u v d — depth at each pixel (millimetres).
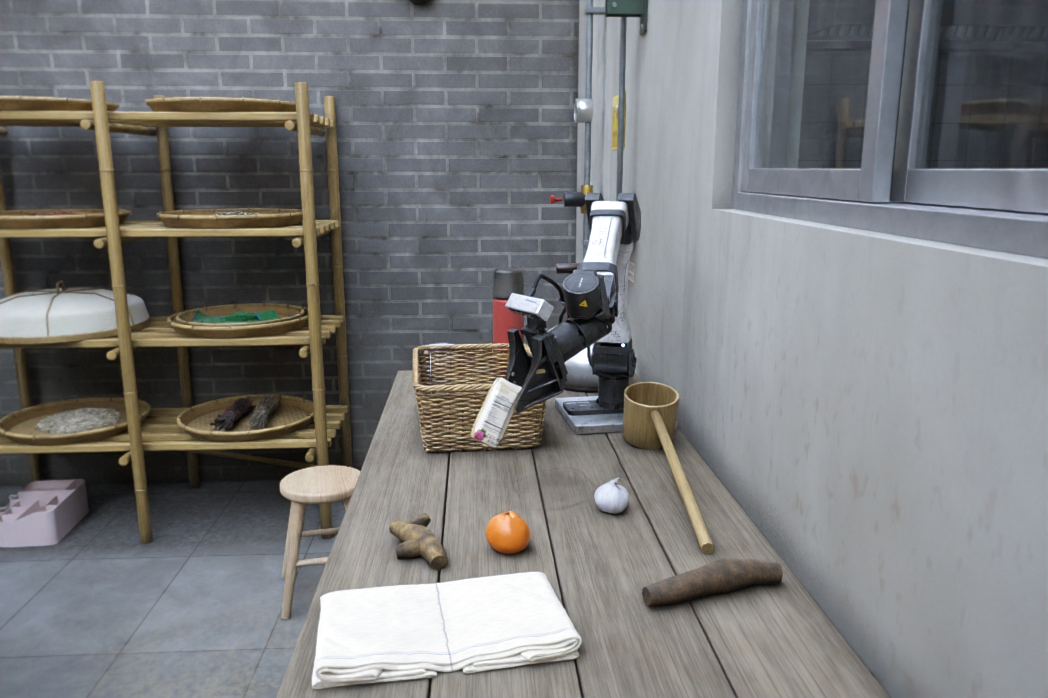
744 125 1424
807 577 1072
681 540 1155
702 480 1376
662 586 971
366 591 974
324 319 3367
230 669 2262
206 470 3604
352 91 3296
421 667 844
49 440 2956
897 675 844
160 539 3053
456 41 3277
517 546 1098
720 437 1447
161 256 3393
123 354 2859
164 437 3099
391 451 1518
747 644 903
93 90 2667
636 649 894
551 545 1162
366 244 3431
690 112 1618
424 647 877
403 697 813
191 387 3520
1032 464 635
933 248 767
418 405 1489
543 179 3415
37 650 2351
